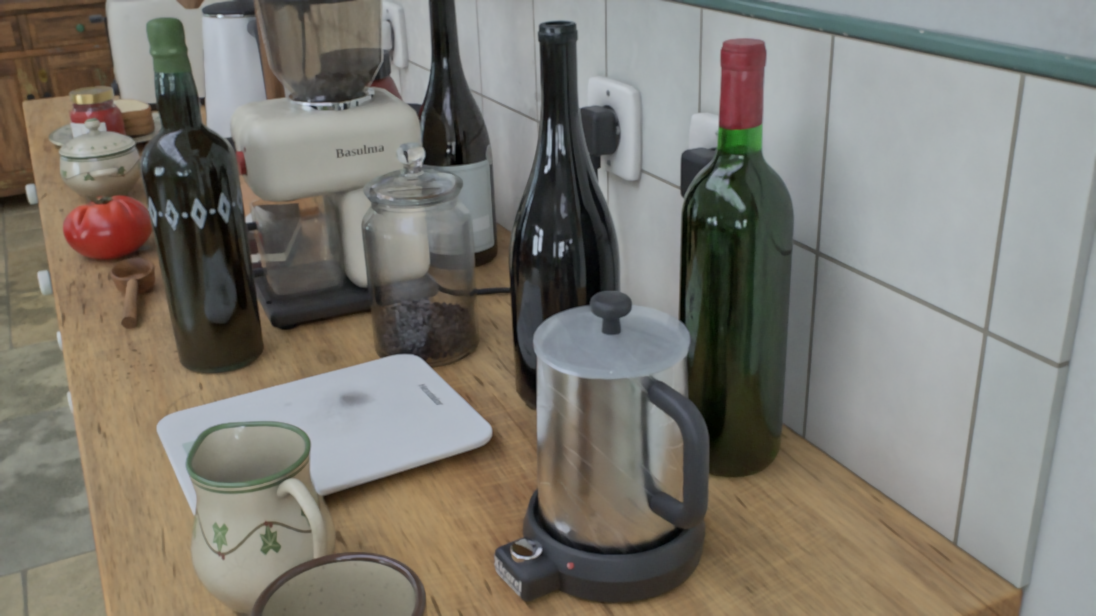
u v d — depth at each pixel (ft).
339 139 3.163
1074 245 1.803
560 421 1.999
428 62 4.526
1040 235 1.862
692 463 1.880
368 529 2.345
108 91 5.091
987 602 2.062
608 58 3.117
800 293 2.518
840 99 2.253
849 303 2.364
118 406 2.909
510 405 2.837
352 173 3.217
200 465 2.052
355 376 2.895
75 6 13.644
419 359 2.976
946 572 2.142
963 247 2.028
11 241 13.196
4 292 11.643
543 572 2.070
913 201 2.122
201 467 2.054
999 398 2.025
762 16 2.421
